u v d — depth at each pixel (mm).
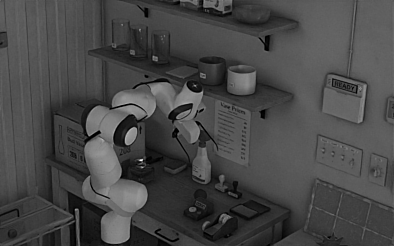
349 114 2963
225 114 3479
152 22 3665
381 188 2991
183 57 3578
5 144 3691
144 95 2810
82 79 3924
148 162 3723
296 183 3289
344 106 2969
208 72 3211
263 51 3231
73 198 4111
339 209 3130
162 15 3605
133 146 3607
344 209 3114
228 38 3351
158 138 3851
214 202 3383
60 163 3718
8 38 3547
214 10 3113
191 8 3200
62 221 3535
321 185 3184
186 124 3190
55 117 3669
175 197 3419
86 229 3879
